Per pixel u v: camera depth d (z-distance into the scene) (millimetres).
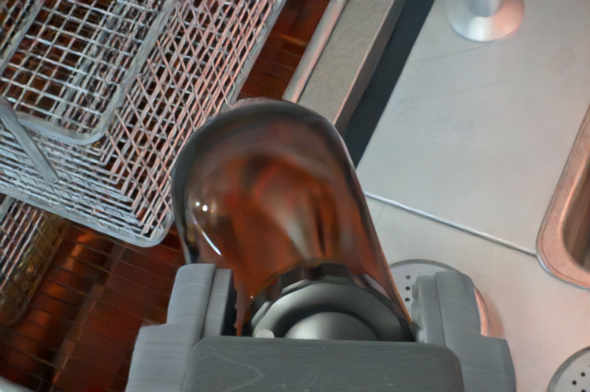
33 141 644
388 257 777
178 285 233
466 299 229
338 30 849
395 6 862
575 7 834
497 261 768
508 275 763
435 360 144
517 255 768
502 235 774
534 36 829
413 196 792
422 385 139
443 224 783
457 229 781
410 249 778
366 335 222
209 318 222
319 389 138
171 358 207
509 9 827
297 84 835
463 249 774
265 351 145
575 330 745
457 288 232
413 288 241
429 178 796
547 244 766
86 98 957
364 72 845
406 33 917
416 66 830
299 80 836
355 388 138
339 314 222
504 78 819
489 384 203
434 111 815
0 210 894
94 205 750
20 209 920
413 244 779
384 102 926
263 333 151
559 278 756
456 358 146
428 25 842
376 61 864
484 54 828
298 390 137
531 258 767
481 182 791
